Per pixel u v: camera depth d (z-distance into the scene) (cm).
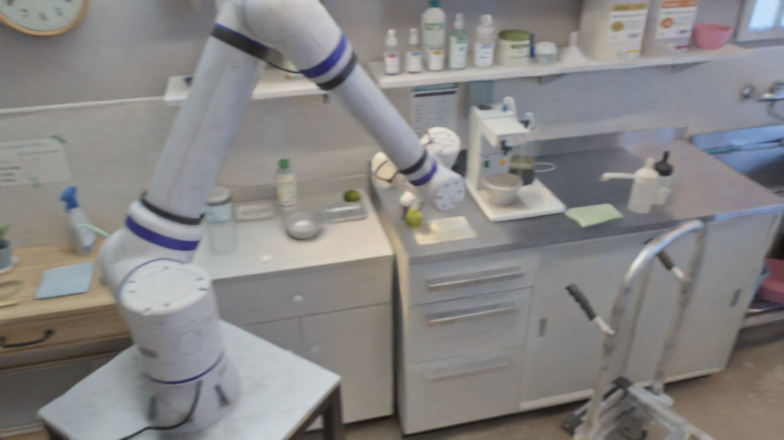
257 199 213.3
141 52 182.4
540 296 198.3
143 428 117.4
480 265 182.9
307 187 215.5
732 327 227.4
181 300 108.2
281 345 193.4
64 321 177.3
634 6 190.1
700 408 233.0
